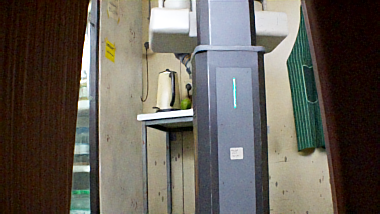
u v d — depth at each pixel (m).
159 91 2.544
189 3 1.849
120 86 2.592
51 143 0.117
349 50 0.061
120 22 2.627
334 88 0.061
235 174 1.511
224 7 1.593
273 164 2.605
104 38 2.419
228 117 1.528
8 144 0.099
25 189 0.106
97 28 2.349
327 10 0.062
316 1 0.064
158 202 2.836
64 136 0.123
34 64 0.107
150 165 2.877
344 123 0.060
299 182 2.542
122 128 2.591
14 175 0.101
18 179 0.103
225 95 1.534
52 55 0.115
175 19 1.688
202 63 1.555
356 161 0.059
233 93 1.539
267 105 2.649
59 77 0.119
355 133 0.060
